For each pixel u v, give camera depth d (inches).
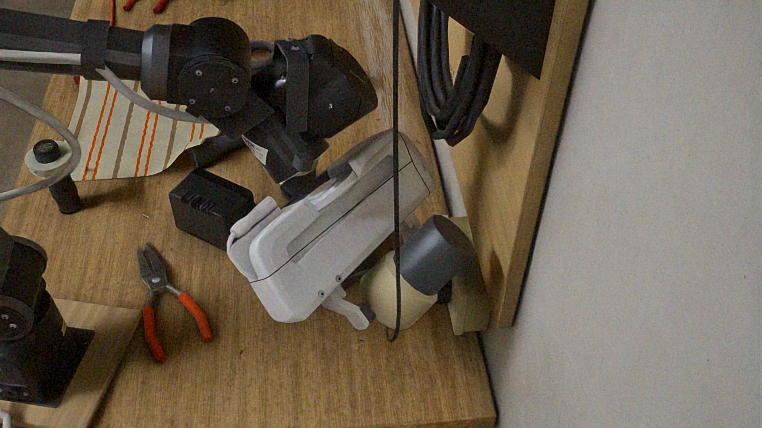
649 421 15.89
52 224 37.03
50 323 28.80
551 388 22.82
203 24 21.67
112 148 40.94
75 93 44.47
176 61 20.67
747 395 12.06
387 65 46.70
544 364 23.39
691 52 12.99
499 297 25.81
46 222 37.12
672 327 14.51
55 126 21.54
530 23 18.09
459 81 21.39
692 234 13.45
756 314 11.63
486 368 32.19
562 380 21.68
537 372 24.25
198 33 21.39
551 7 17.82
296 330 32.71
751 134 11.40
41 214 37.50
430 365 31.51
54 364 29.91
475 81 20.47
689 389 14.00
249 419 29.71
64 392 29.97
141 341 32.25
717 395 13.00
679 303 14.15
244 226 22.33
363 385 30.82
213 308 33.51
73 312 32.80
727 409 12.70
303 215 23.04
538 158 20.62
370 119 42.96
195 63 20.54
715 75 12.28
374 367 31.42
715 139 12.43
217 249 35.96
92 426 29.45
